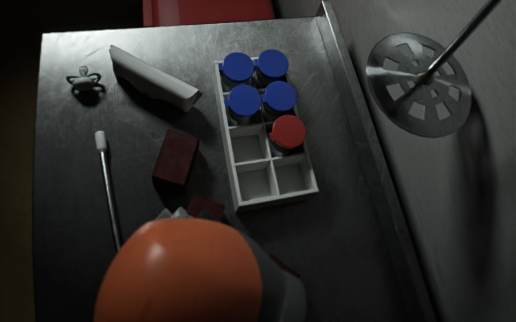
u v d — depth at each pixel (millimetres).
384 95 474
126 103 678
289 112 707
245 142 677
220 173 642
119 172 607
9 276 1110
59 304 473
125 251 260
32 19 1701
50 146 604
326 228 620
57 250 516
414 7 664
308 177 631
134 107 677
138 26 1801
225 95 676
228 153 625
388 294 571
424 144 647
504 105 483
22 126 1424
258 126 657
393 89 734
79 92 669
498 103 493
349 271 585
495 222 490
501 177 484
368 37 815
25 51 1606
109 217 552
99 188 585
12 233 1195
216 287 248
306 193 601
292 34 835
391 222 604
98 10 1805
